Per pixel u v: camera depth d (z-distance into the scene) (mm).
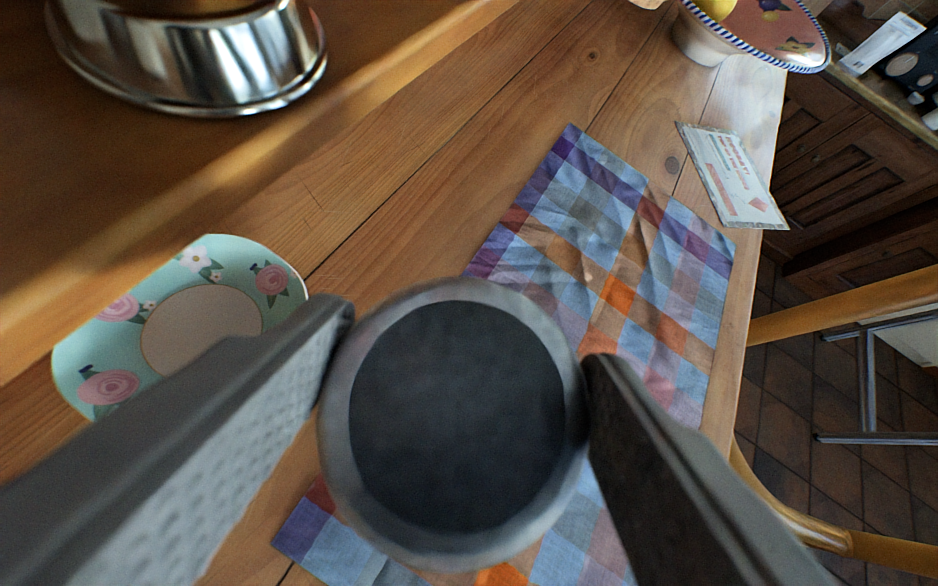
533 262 374
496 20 540
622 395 83
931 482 1789
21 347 76
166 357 243
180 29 83
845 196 1751
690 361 382
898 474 1746
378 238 334
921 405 2007
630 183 474
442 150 402
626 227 437
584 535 280
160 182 88
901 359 2125
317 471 248
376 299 310
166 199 87
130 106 93
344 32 128
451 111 432
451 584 243
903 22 1318
